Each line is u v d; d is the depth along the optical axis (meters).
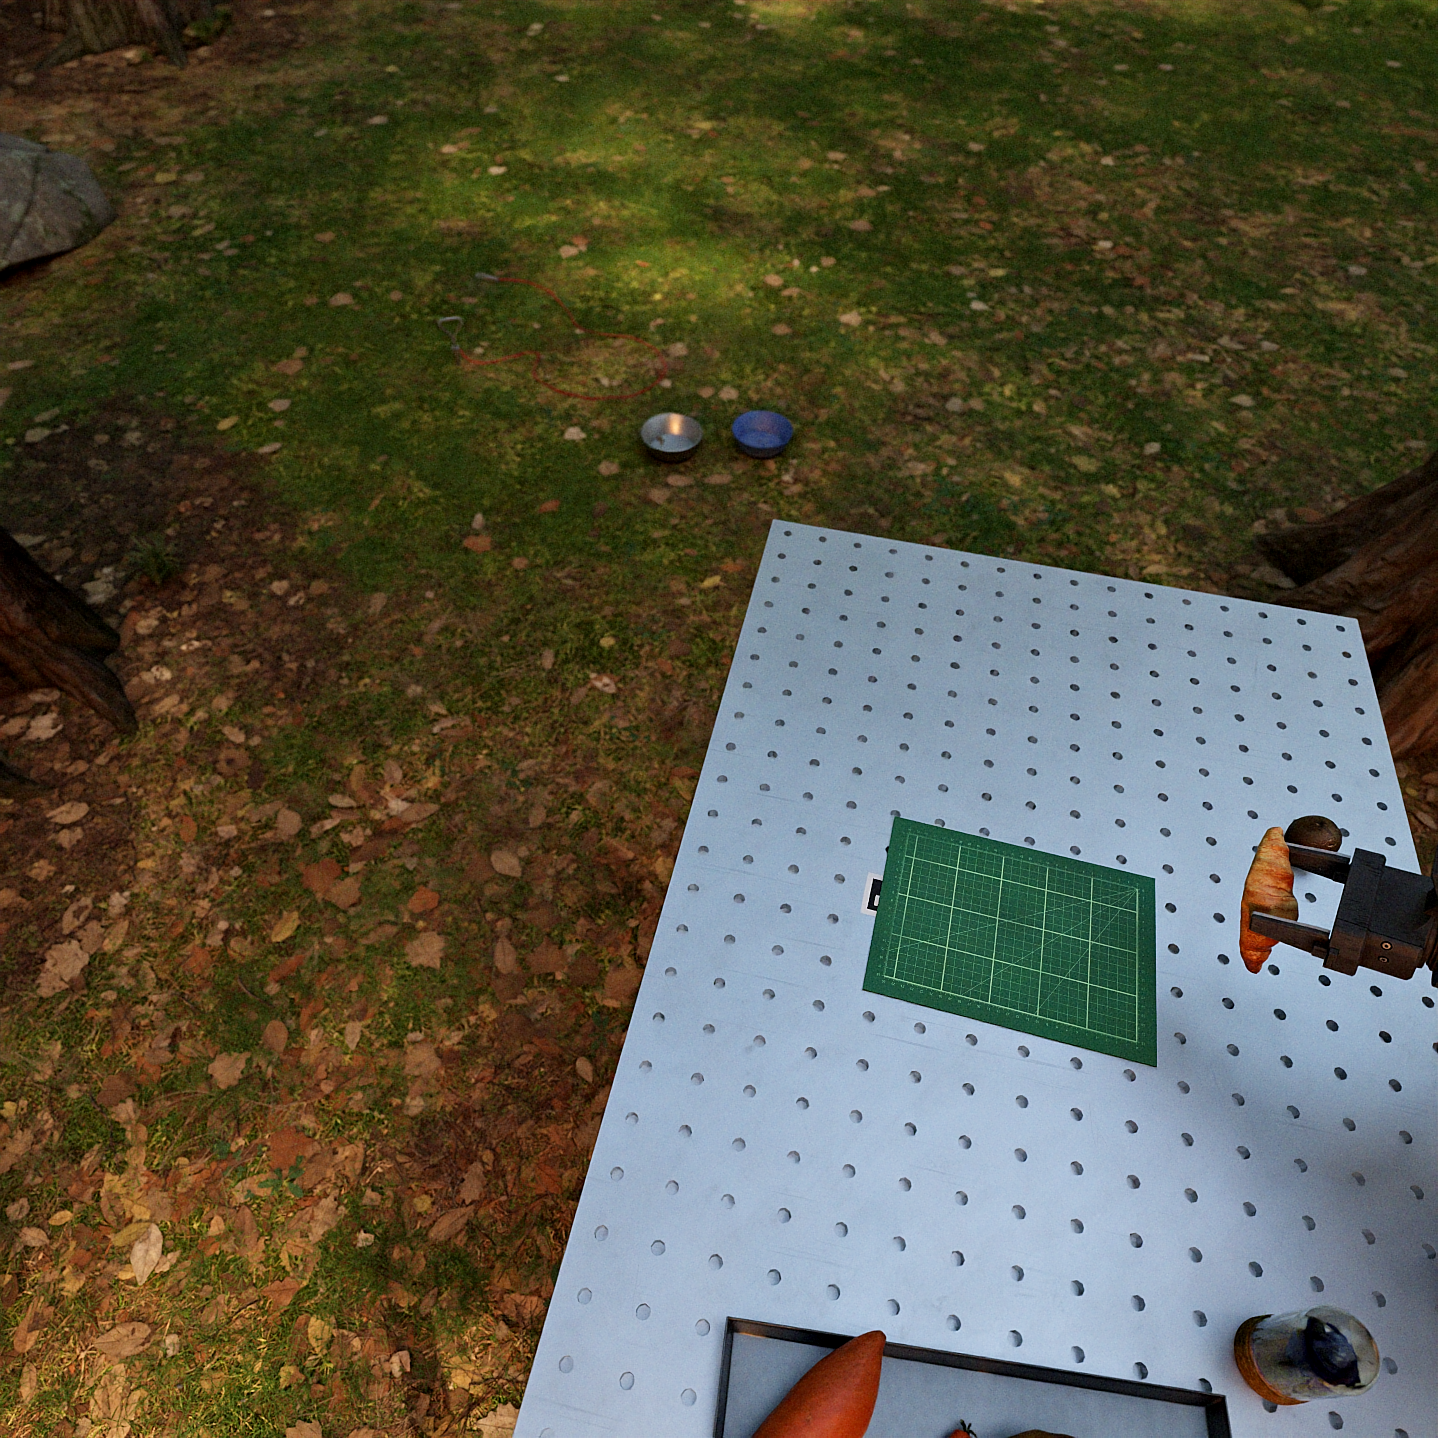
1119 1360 0.820
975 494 2.727
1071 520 2.672
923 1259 0.861
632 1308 0.832
